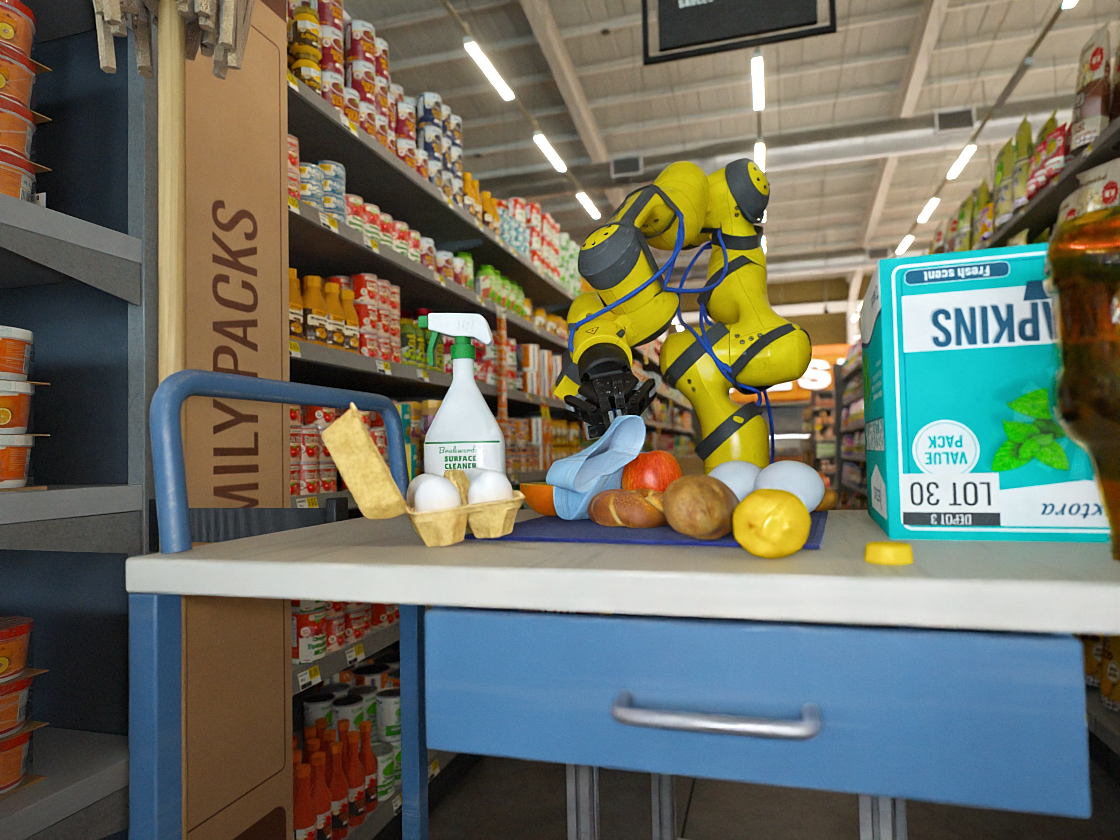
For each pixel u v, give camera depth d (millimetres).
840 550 564
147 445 1002
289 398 817
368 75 1811
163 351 717
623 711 447
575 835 1118
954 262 615
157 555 624
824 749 447
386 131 1891
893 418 628
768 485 777
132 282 991
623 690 483
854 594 449
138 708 606
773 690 457
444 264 2234
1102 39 2048
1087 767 408
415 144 2053
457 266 2311
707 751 467
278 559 583
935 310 619
